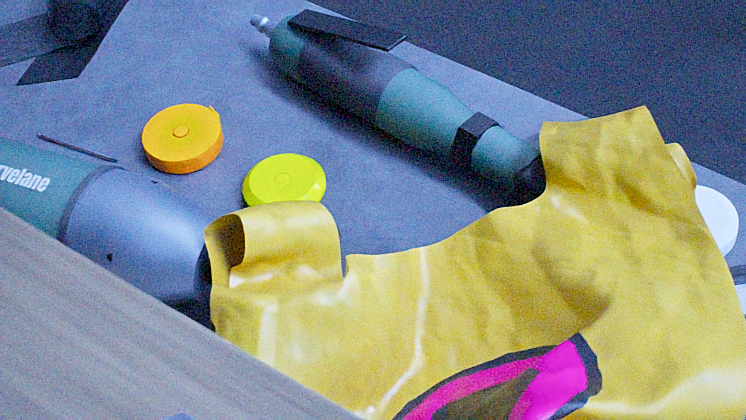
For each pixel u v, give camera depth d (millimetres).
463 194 810
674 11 2194
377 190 818
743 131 2007
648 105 2062
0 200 753
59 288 334
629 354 644
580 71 2124
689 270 690
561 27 2194
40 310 330
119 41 932
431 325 736
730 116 2030
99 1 963
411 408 710
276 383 309
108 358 318
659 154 722
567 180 748
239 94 885
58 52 931
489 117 799
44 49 935
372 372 705
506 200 803
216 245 722
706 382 622
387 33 815
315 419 302
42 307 330
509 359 708
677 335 645
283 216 715
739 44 2130
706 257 695
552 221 742
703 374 624
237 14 938
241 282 727
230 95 885
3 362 320
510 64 2149
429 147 813
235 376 312
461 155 796
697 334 646
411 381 723
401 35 810
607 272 694
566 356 652
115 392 312
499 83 868
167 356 317
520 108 851
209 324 765
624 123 738
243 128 864
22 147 780
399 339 714
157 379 313
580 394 608
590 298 687
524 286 719
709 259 693
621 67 2121
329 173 831
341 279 731
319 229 727
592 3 2225
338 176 829
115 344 321
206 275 736
